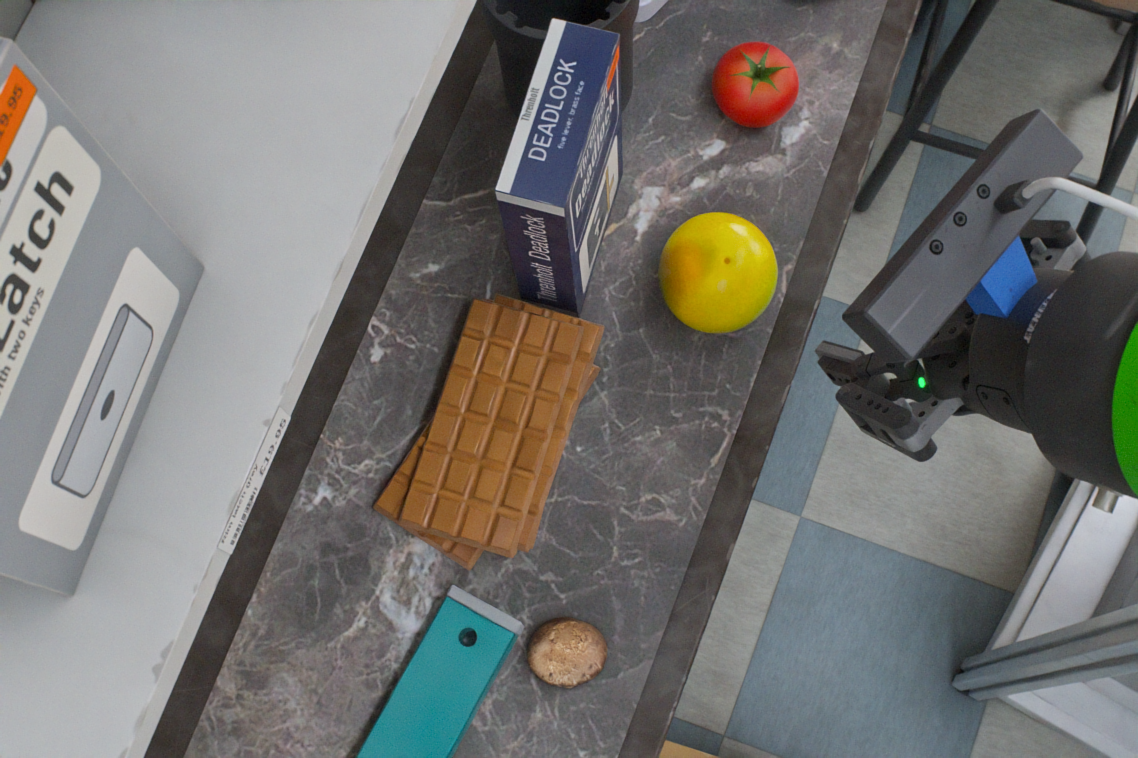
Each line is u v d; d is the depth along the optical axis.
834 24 0.957
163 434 0.487
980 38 1.939
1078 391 0.521
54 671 0.466
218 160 0.516
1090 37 1.929
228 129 0.519
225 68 0.527
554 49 0.752
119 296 0.443
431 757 0.814
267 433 0.485
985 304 0.581
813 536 1.757
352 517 0.880
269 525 0.885
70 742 0.459
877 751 1.678
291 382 0.493
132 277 0.448
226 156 0.516
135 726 0.459
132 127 0.522
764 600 1.738
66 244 0.399
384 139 0.514
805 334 0.898
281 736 0.844
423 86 0.521
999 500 1.754
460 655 0.830
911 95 1.696
